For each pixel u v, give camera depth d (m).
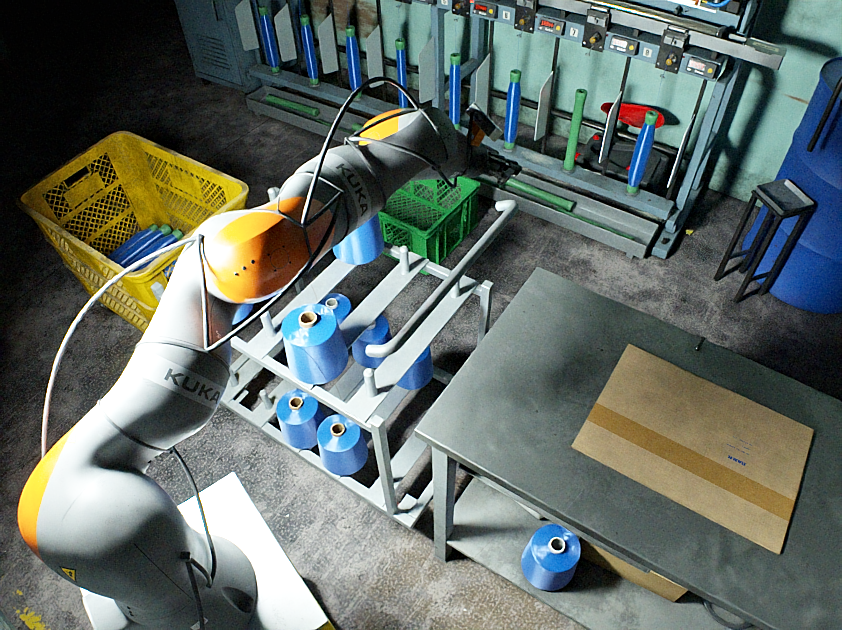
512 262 2.595
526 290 1.405
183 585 0.791
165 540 0.723
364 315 1.553
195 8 3.267
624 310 1.356
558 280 1.423
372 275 2.567
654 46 2.089
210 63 3.528
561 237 2.691
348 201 0.921
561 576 1.446
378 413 1.934
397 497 1.912
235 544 1.090
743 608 0.921
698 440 1.128
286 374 1.445
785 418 1.149
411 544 1.809
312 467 1.988
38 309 2.497
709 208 2.806
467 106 3.449
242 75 3.441
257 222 0.797
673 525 1.024
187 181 2.160
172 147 3.281
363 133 1.058
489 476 1.117
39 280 2.617
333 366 1.383
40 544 0.689
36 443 2.058
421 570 1.755
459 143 1.102
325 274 1.654
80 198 2.202
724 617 1.455
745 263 2.471
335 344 1.352
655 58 2.117
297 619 1.007
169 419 0.757
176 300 0.823
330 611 1.681
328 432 1.716
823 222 2.089
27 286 2.594
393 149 0.965
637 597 1.506
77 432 0.746
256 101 3.369
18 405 2.168
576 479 1.092
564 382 1.234
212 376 0.788
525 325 1.336
